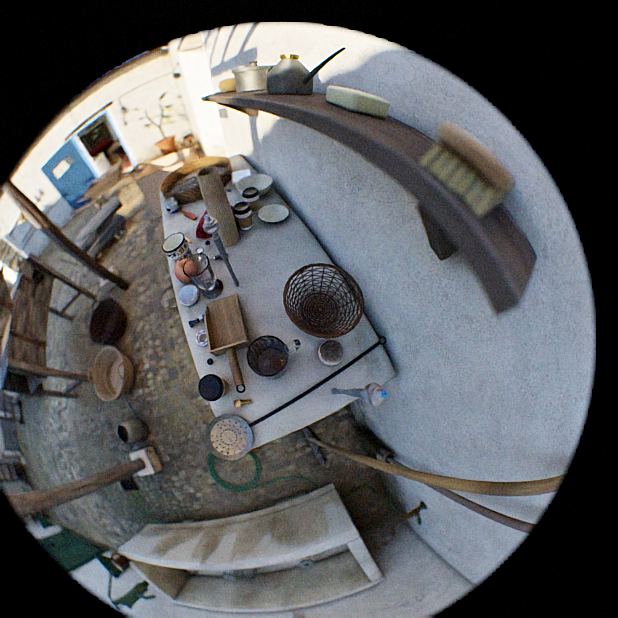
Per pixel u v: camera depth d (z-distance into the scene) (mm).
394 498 933
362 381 532
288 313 490
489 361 212
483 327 213
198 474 1161
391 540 705
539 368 96
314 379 538
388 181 262
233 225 575
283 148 495
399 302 432
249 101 159
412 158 77
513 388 157
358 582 409
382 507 1037
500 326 174
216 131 1759
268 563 470
